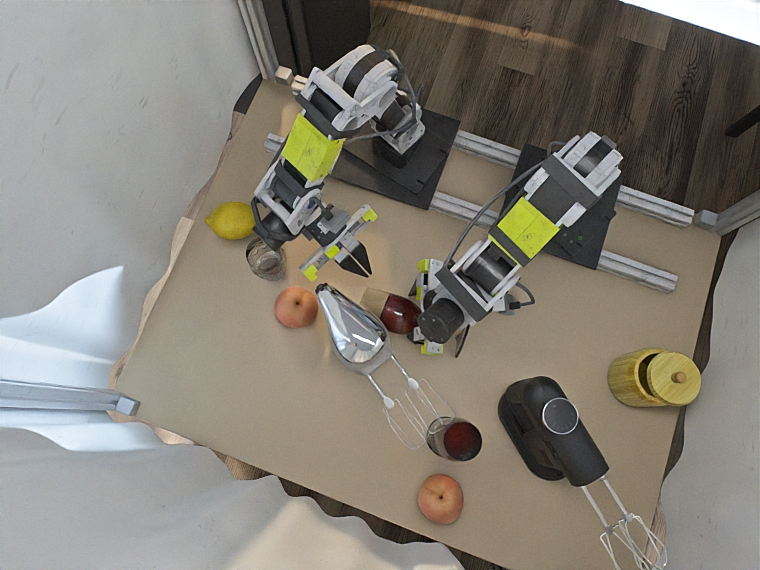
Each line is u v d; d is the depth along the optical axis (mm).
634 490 1001
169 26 844
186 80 939
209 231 1122
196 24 931
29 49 614
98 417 985
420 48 2199
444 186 1143
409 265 1103
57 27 632
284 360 1060
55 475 545
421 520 991
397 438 1025
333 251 965
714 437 930
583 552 977
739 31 195
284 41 1561
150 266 1039
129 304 1029
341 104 746
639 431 1025
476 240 1115
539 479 1006
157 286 1973
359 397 1043
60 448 694
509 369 1054
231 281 1097
